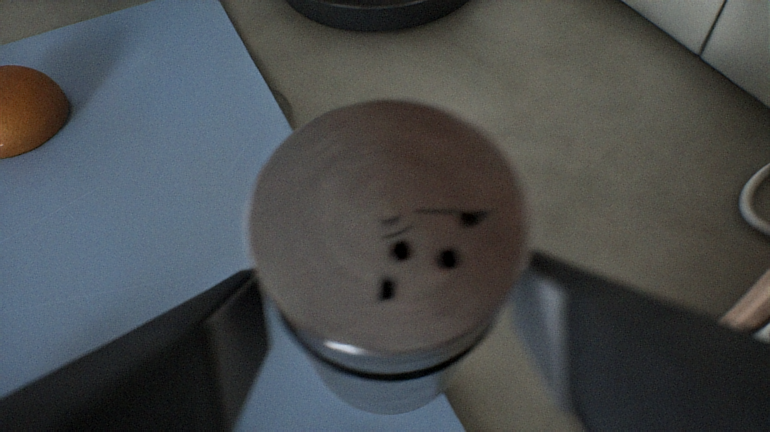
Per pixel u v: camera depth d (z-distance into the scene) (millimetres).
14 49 432
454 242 95
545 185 337
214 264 304
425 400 148
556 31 433
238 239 314
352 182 98
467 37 430
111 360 65
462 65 409
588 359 72
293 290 89
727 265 300
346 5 420
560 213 324
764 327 182
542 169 345
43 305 291
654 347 56
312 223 95
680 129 364
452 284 91
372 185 98
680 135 360
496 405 257
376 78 403
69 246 314
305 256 92
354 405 154
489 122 372
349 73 407
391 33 436
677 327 60
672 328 60
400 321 87
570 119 372
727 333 57
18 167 353
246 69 408
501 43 425
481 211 96
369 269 91
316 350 100
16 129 348
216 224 321
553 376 86
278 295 89
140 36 437
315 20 444
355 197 97
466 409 256
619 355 62
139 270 303
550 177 341
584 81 395
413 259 93
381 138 103
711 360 51
